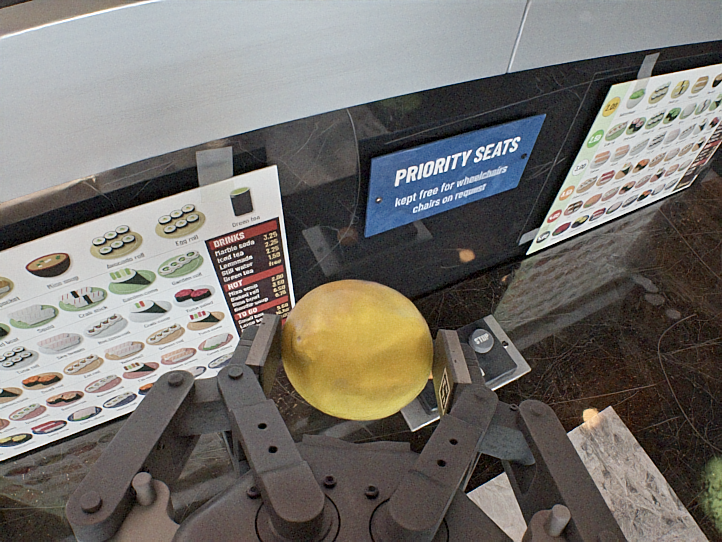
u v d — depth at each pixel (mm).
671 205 589
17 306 241
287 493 99
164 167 233
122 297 276
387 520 99
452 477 110
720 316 480
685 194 606
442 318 464
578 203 475
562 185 428
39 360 282
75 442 369
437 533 101
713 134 512
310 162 278
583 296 488
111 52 161
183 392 136
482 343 420
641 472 372
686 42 321
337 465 118
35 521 327
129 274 264
